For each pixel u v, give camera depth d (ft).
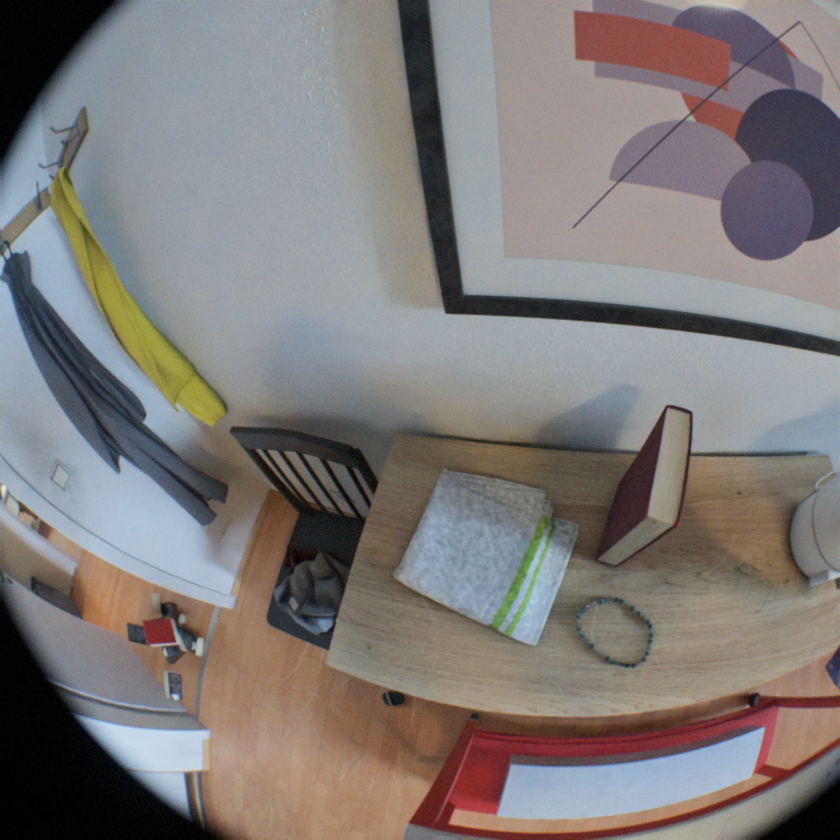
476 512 1.557
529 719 2.458
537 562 1.379
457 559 1.398
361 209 1.013
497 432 1.953
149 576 1.956
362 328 1.467
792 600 1.004
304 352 1.672
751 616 1.038
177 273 1.308
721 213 0.763
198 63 0.453
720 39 0.358
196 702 1.803
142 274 1.326
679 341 1.229
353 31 0.518
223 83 0.567
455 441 1.969
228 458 3.766
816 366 1.121
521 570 1.339
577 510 1.623
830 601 0.880
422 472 1.838
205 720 1.612
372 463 2.668
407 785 1.690
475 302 1.179
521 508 1.554
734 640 0.979
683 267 0.940
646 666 1.016
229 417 2.680
